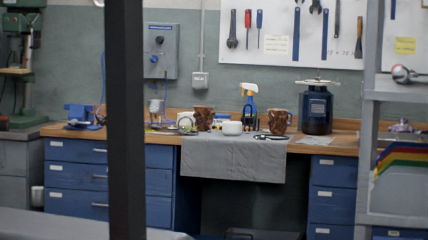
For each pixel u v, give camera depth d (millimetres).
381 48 3732
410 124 5024
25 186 4892
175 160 4637
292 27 5097
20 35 5061
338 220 4491
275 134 4747
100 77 5350
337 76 5091
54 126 4778
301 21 5085
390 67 5017
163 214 4657
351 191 4465
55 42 5380
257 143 4498
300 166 5181
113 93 2029
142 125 2096
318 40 5077
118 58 2009
